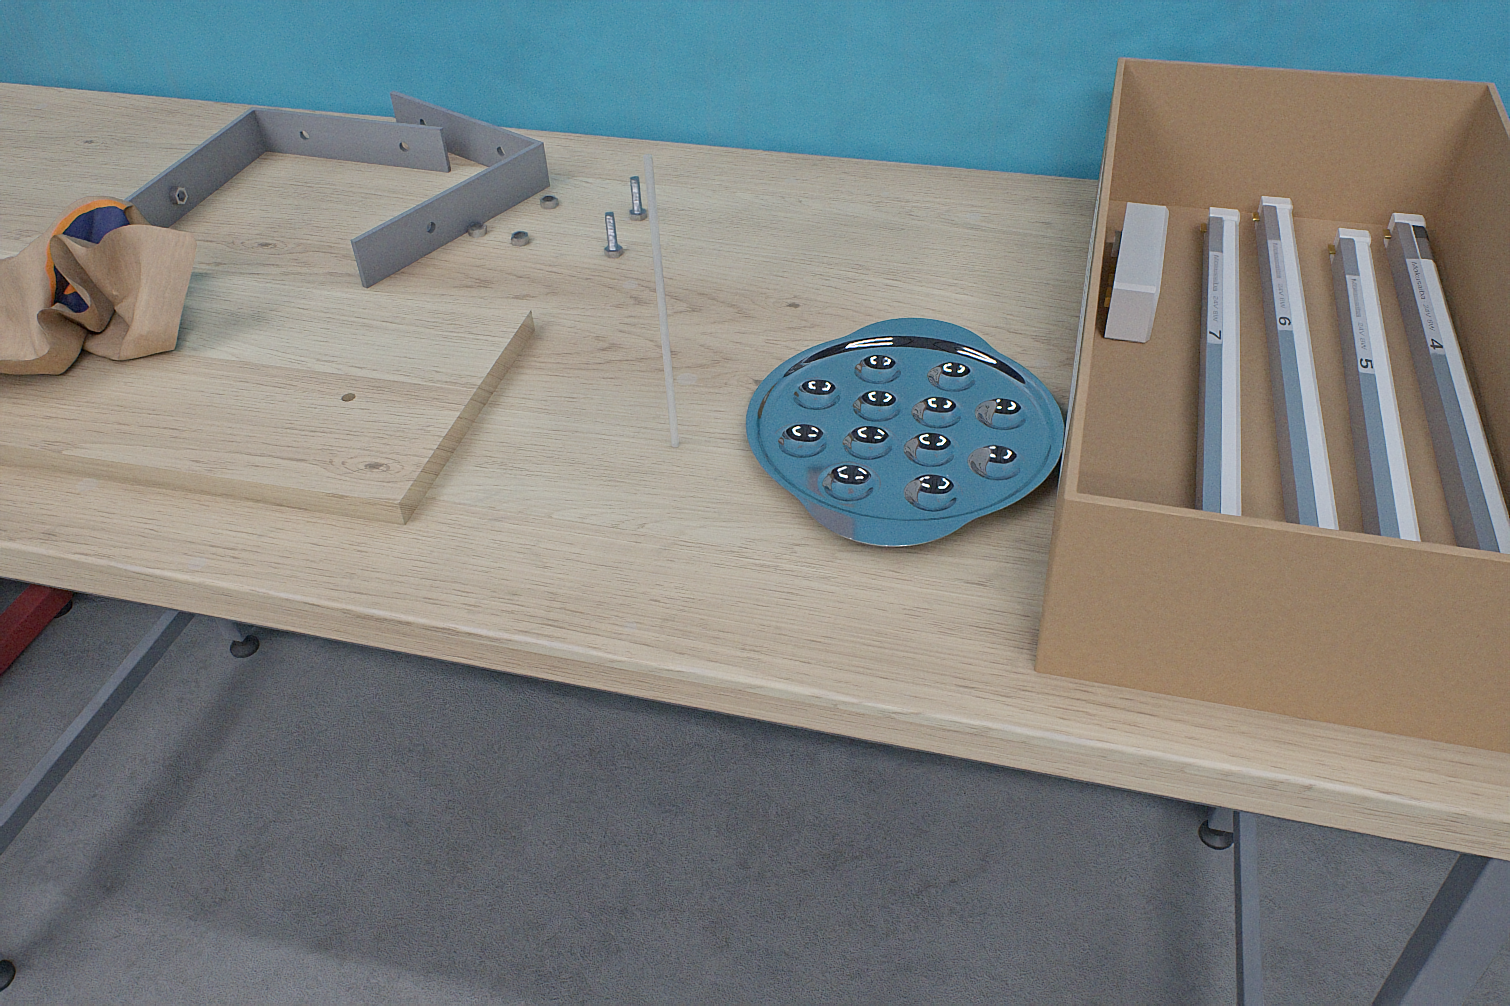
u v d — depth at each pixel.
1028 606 0.694
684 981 1.386
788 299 0.937
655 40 1.095
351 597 0.717
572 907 1.459
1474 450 0.738
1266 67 0.931
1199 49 0.984
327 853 1.524
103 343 0.872
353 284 0.974
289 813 1.570
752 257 0.984
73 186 1.114
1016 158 1.080
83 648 1.793
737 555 0.732
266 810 1.574
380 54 1.174
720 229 1.019
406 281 0.974
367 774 1.611
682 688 0.679
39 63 1.283
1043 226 1.006
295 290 0.935
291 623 0.735
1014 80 1.037
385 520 0.763
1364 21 0.941
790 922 1.435
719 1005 1.364
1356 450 0.771
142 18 1.216
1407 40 0.942
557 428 0.828
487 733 1.654
